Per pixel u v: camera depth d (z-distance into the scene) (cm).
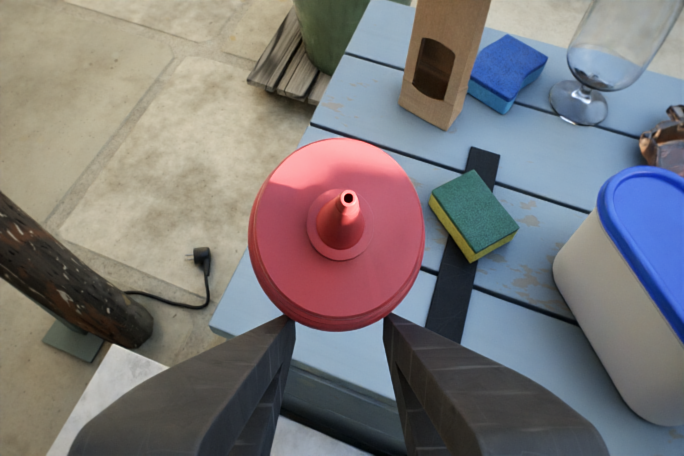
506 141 55.2
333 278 11.6
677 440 39.4
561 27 149.6
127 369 58.9
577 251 41.2
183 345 95.2
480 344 42.9
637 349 37.0
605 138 56.0
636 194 37.2
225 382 8.8
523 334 43.5
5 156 116.9
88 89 129.2
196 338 96.1
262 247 11.6
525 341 43.2
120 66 134.0
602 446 6.8
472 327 43.7
